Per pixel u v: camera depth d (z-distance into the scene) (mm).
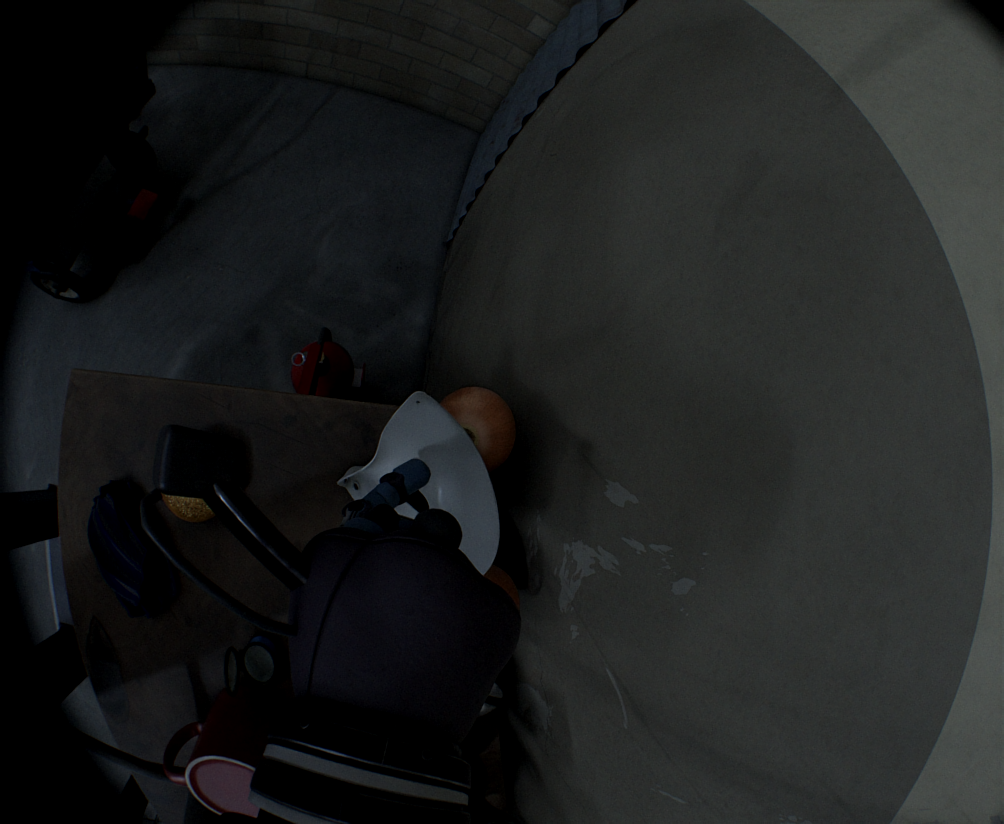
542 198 386
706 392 172
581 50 379
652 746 162
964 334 65
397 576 73
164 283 396
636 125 233
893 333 92
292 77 503
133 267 298
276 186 607
